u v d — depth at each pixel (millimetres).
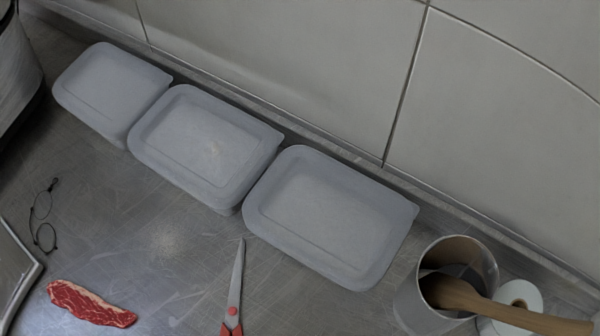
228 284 534
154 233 568
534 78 330
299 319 512
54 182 606
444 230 551
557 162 380
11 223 569
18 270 504
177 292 528
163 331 502
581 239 431
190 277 538
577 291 463
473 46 348
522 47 315
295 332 504
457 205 540
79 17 747
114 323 496
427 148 491
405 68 417
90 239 562
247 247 559
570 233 438
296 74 525
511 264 517
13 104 597
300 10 436
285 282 536
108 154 630
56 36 773
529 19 290
